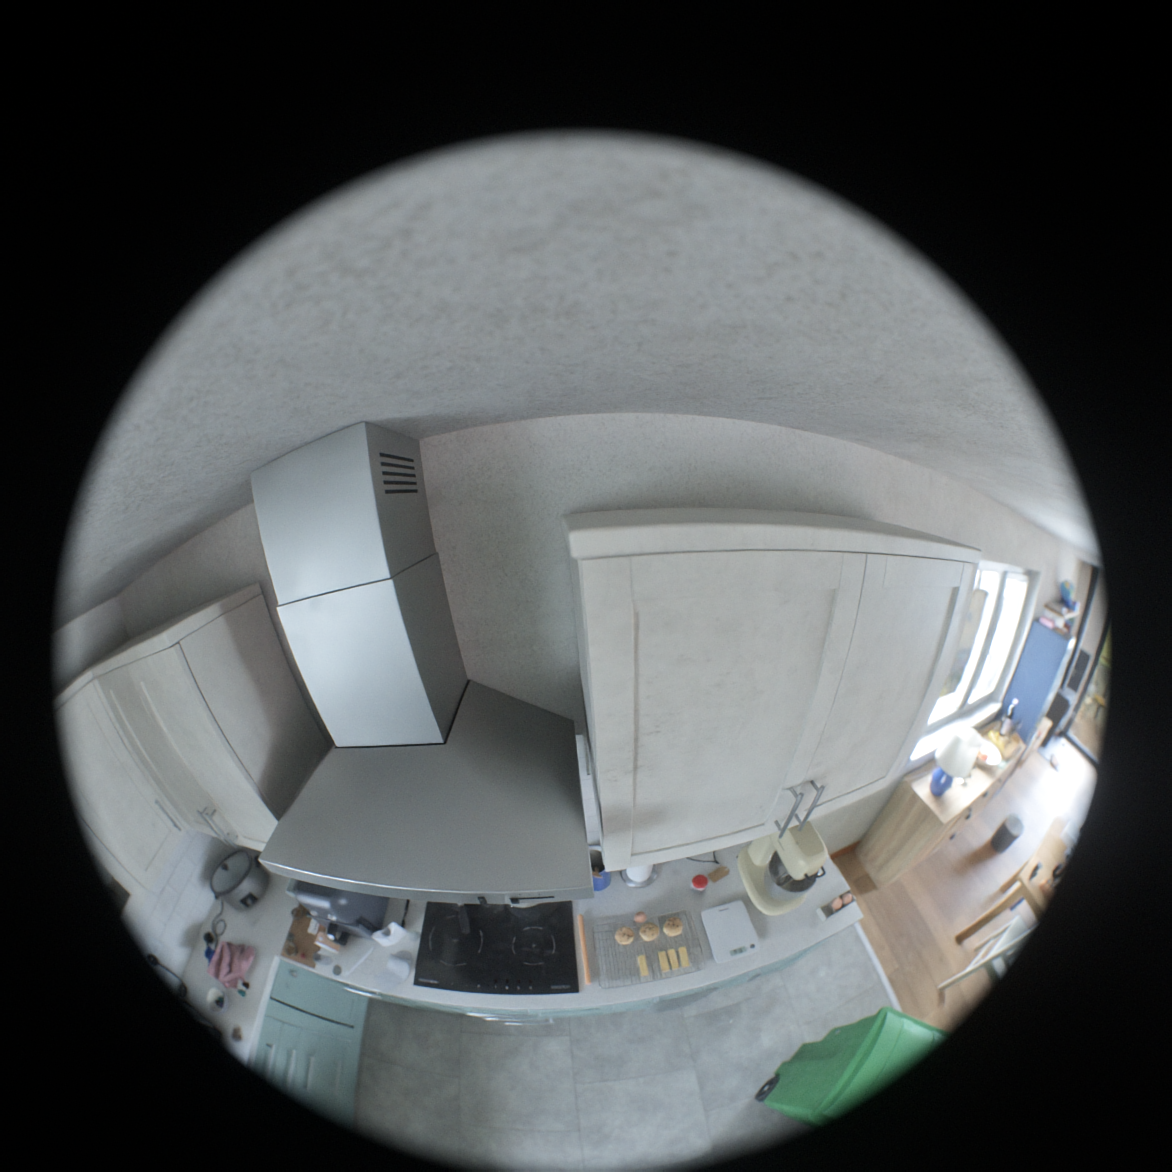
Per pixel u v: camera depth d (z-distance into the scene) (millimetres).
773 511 630
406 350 209
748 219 63
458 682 758
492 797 568
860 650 495
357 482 402
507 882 495
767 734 566
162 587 581
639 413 600
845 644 485
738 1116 442
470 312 173
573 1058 909
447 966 816
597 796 657
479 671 840
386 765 592
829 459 647
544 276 139
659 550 382
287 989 618
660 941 897
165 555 529
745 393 412
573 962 852
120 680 362
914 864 1320
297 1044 441
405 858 507
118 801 343
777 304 147
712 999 1128
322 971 680
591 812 1110
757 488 684
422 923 969
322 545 436
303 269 58
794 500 699
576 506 685
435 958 839
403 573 513
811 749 594
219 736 472
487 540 700
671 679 490
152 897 393
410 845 520
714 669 489
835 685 523
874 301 92
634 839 671
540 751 742
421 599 586
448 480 632
